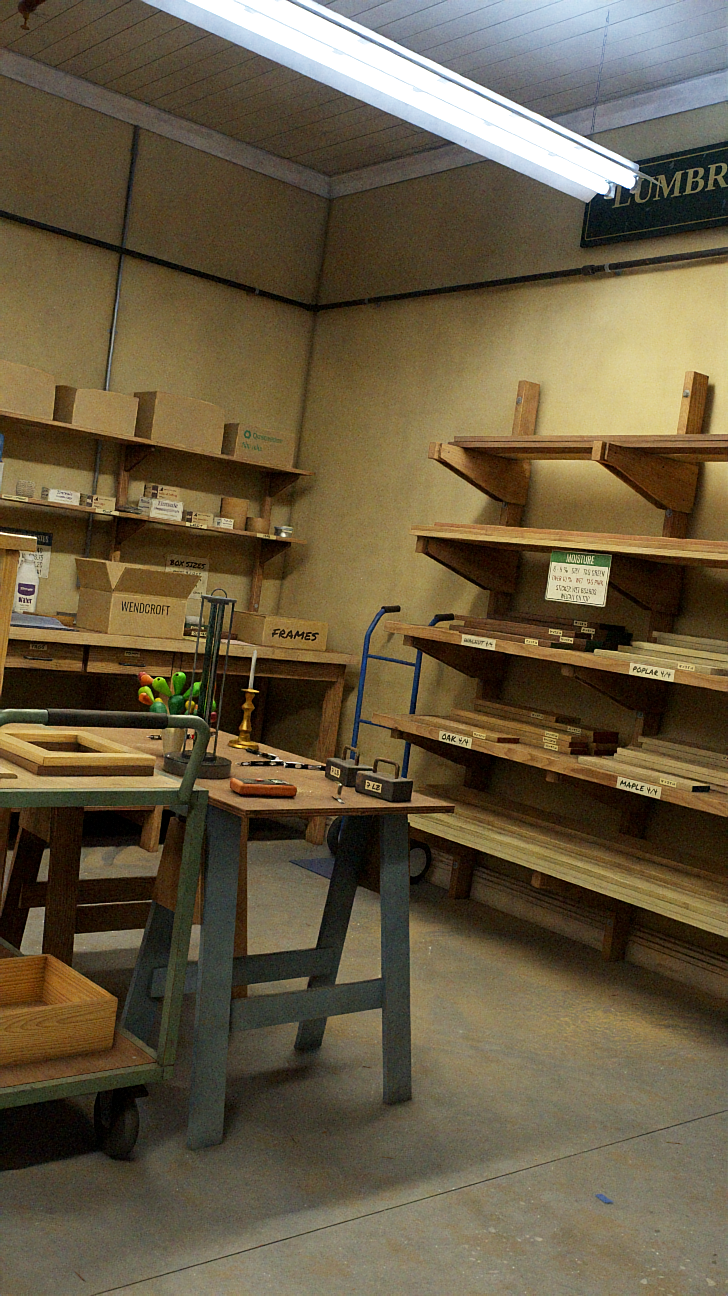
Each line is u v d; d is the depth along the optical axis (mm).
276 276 6138
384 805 2867
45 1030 2464
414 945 4386
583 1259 2414
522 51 4504
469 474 4855
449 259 5570
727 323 4427
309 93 5161
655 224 4671
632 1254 2457
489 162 5414
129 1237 2280
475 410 5378
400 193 5861
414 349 5711
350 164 5974
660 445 4089
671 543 3972
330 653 5630
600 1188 2721
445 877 5293
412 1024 3589
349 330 6089
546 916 4853
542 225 5148
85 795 2331
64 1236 2255
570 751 4344
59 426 5210
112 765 2520
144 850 5259
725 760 4010
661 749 4202
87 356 5566
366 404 5951
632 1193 2717
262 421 6193
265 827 6054
